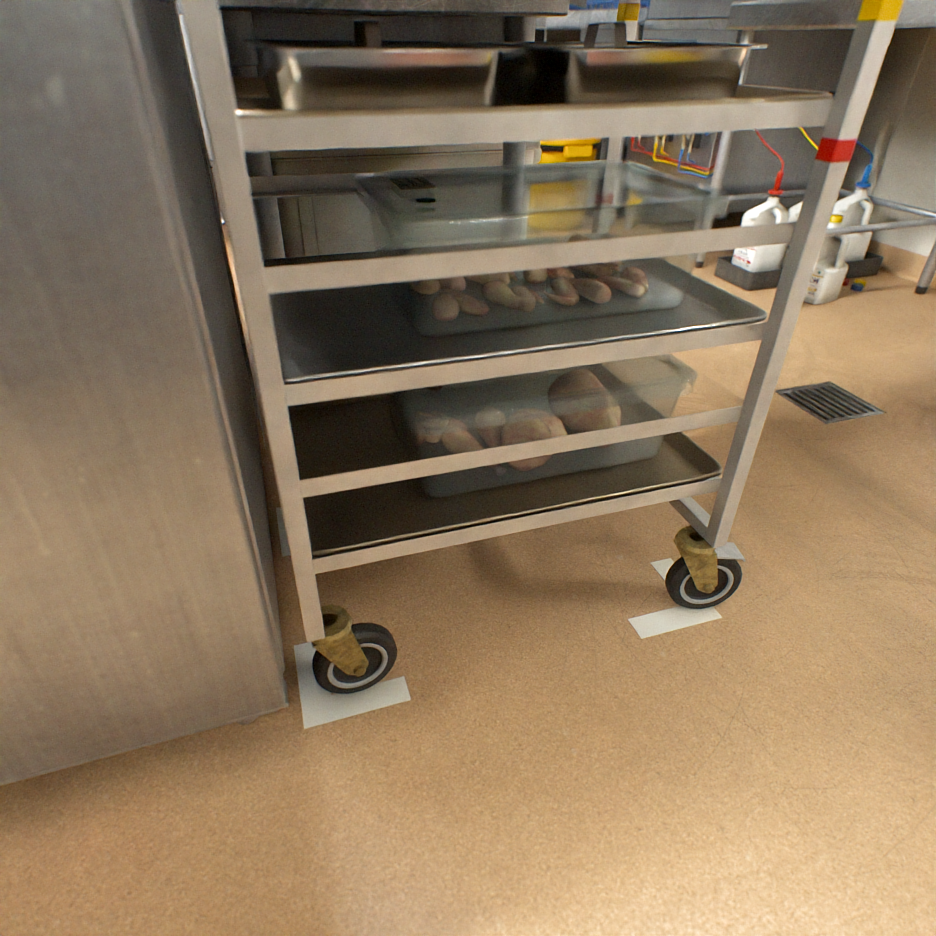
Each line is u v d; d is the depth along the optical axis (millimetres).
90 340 494
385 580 1198
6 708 656
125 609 635
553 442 848
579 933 737
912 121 2567
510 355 766
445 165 1398
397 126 590
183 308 501
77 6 393
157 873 786
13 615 601
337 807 850
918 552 1276
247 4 918
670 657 1056
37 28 393
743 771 896
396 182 905
